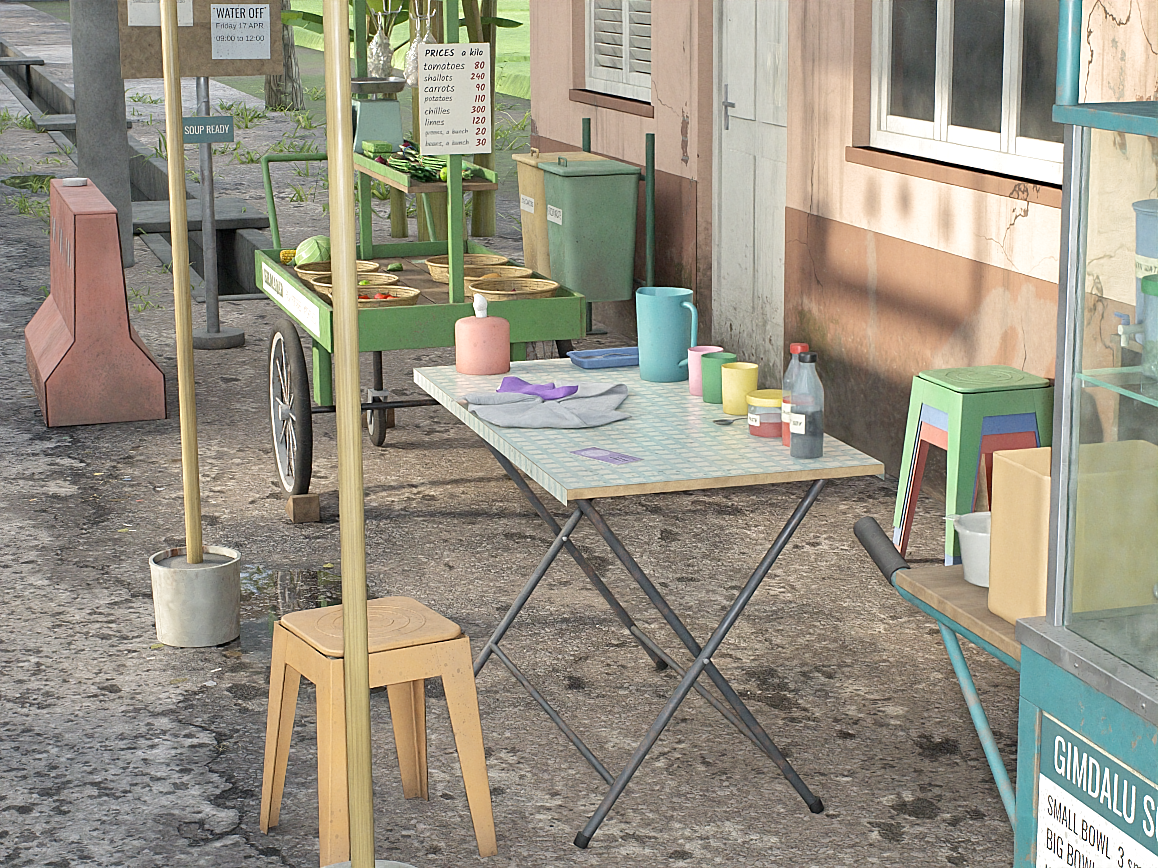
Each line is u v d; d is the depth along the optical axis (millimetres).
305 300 6481
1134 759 2355
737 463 4058
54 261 8653
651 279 8753
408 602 4225
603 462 4075
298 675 4213
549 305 6304
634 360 4991
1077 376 2485
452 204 6184
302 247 7042
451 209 6186
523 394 4553
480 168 6386
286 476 6792
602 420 4401
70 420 7859
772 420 4272
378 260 7417
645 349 4805
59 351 7920
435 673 4032
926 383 5868
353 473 3354
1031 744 2575
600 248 8752
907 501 5984
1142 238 4902
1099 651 2458
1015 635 2584
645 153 8664
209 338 9313
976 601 2803
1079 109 2392
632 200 8741
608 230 8743
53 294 8734
